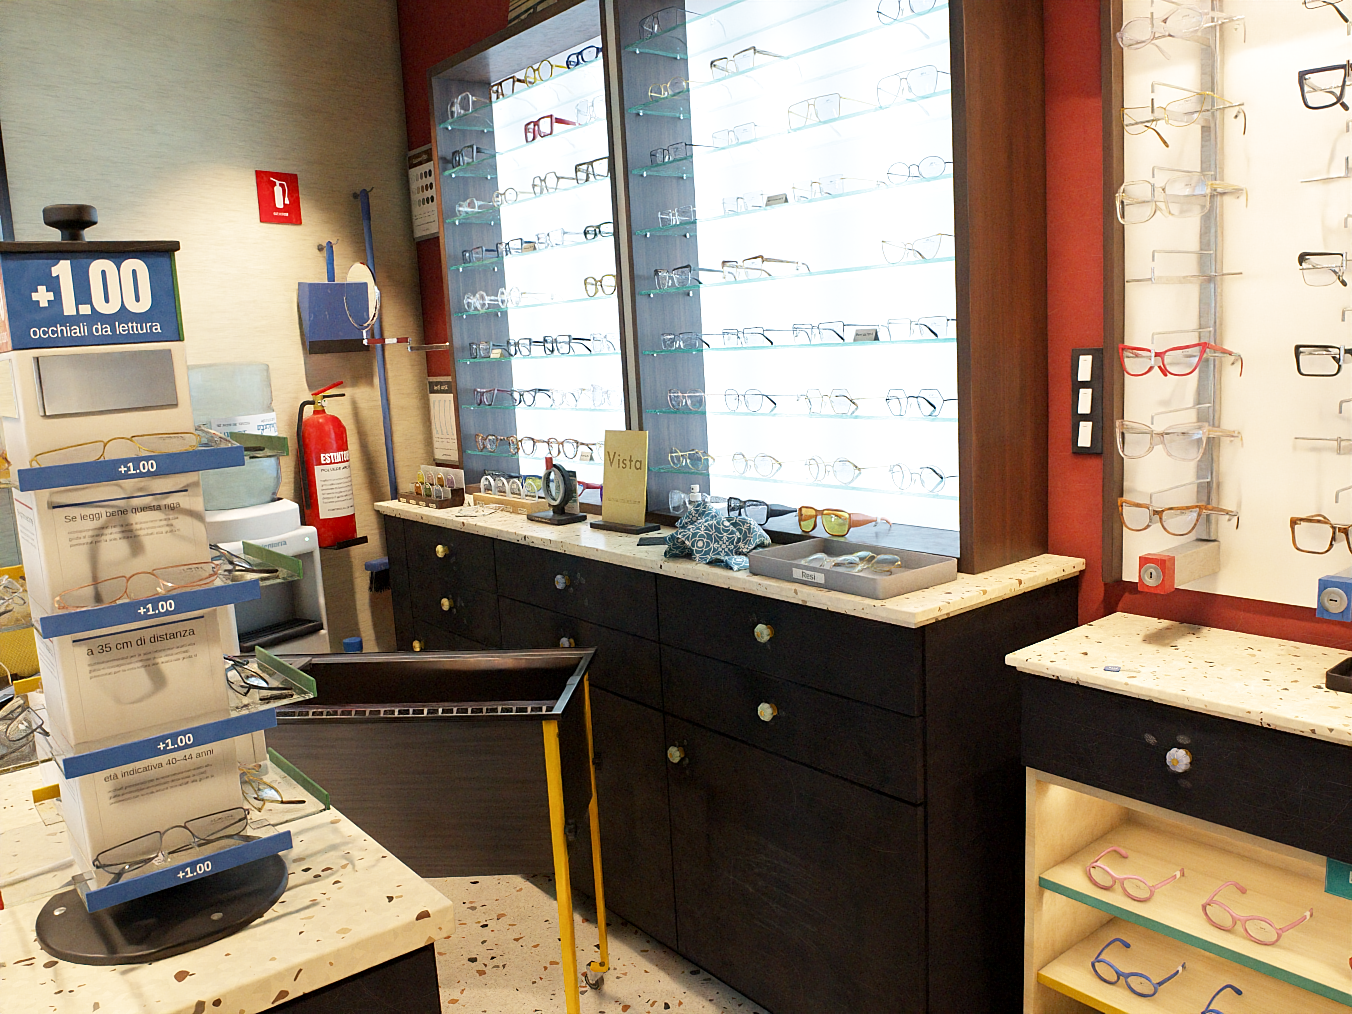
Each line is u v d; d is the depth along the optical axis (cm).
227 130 307.7
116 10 278.2
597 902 223.6
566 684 197.0
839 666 176.7
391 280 362.0
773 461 242.0
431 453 380.8
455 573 281.8
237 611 292.2
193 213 300.2
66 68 268.3
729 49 233.9
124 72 281.1
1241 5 152.9
